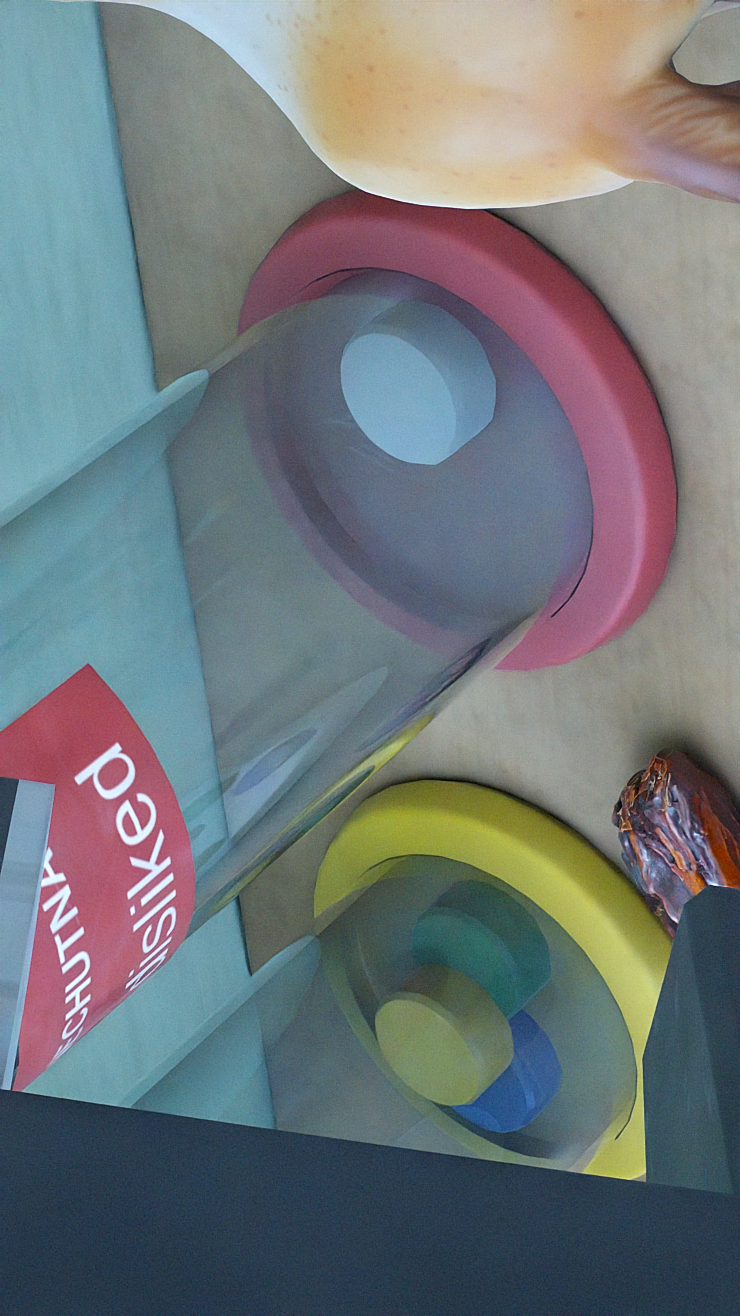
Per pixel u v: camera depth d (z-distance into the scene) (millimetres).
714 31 579
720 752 669
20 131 667
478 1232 212
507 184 464
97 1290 202
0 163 665
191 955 792
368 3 450
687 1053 269
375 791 743
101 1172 211
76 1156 212
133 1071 785
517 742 705
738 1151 246
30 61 664
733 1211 218
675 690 668
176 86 668
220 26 476
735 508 633
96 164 689
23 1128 213
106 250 699
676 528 645
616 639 671
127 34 669
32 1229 205
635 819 666
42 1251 204
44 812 272
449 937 720
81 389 704
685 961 276
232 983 809
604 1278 211
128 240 704
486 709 706
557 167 459
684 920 280
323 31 456
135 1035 782
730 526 636
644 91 450
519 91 450
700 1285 212
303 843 769
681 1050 272
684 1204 218
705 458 631
